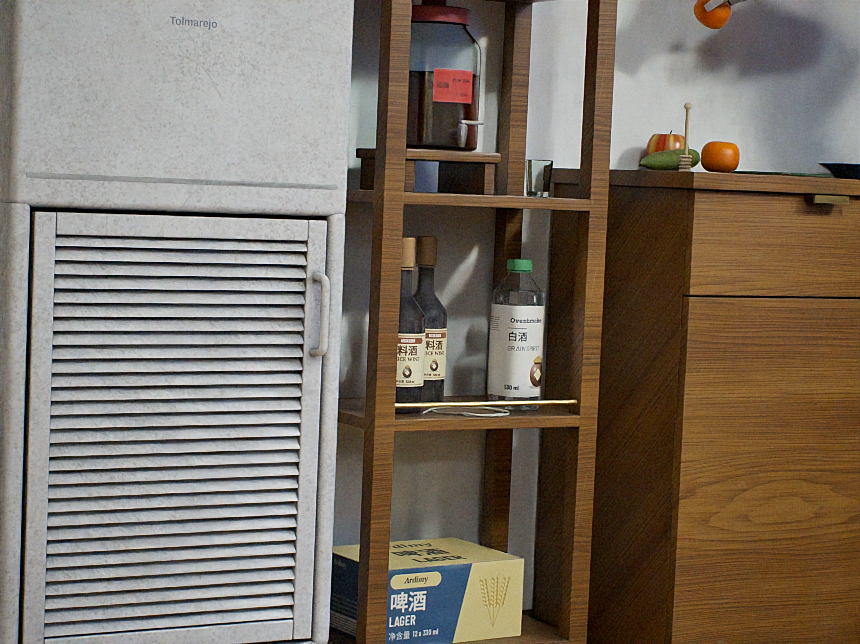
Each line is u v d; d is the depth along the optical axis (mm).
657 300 3134
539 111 3389
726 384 3113
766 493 3171
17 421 2645
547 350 3414
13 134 2615
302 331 2850
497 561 3127
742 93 3598
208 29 2732
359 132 3223
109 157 2678
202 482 2796
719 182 3058
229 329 2788
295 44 2799
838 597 3264
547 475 3413
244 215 2864
